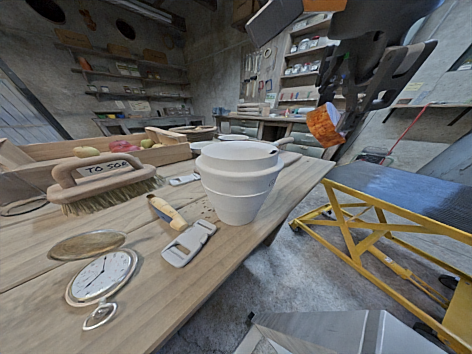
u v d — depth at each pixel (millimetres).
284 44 1553
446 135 1164
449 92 1057
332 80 183
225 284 662
